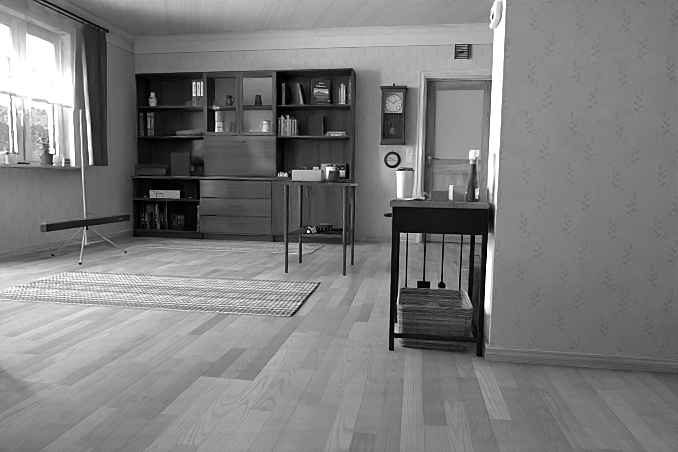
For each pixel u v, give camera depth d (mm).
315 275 3591
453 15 4961
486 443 1308
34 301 2689
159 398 1544
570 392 1635
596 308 1849
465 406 1525
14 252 4206
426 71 5385
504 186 1856
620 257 1816
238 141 5465
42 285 3086
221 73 5449
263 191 5371
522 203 1852
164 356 1911
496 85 1955
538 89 1800
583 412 1491
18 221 4255
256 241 5487
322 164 5467
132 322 2350
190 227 5999
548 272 1864
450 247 5241
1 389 1579
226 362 1861
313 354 1964
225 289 3072
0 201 4058
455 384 1692
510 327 1909
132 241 5314
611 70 1753
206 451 1248
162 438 1306
